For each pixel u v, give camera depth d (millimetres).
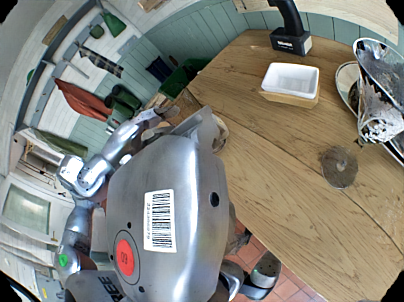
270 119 276
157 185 52
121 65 1321
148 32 1134
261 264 336
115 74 1268
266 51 366
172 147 60
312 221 161
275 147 248
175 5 578
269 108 287
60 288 433
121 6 806
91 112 1271
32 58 543
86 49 932
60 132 1197
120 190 68
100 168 177
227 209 62
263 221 206
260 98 310
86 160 1584
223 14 487
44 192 1276
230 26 541
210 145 78
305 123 229
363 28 102
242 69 386
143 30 1148
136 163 68
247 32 477
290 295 519
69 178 153
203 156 60
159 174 55
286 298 519
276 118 269
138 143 240
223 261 348
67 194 2744
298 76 244
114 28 968
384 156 106
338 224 132
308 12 225
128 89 1524
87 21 784
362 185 127
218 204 53
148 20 897
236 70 399
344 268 86
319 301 346
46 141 1005
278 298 551
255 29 459
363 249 79
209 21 588
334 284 81
